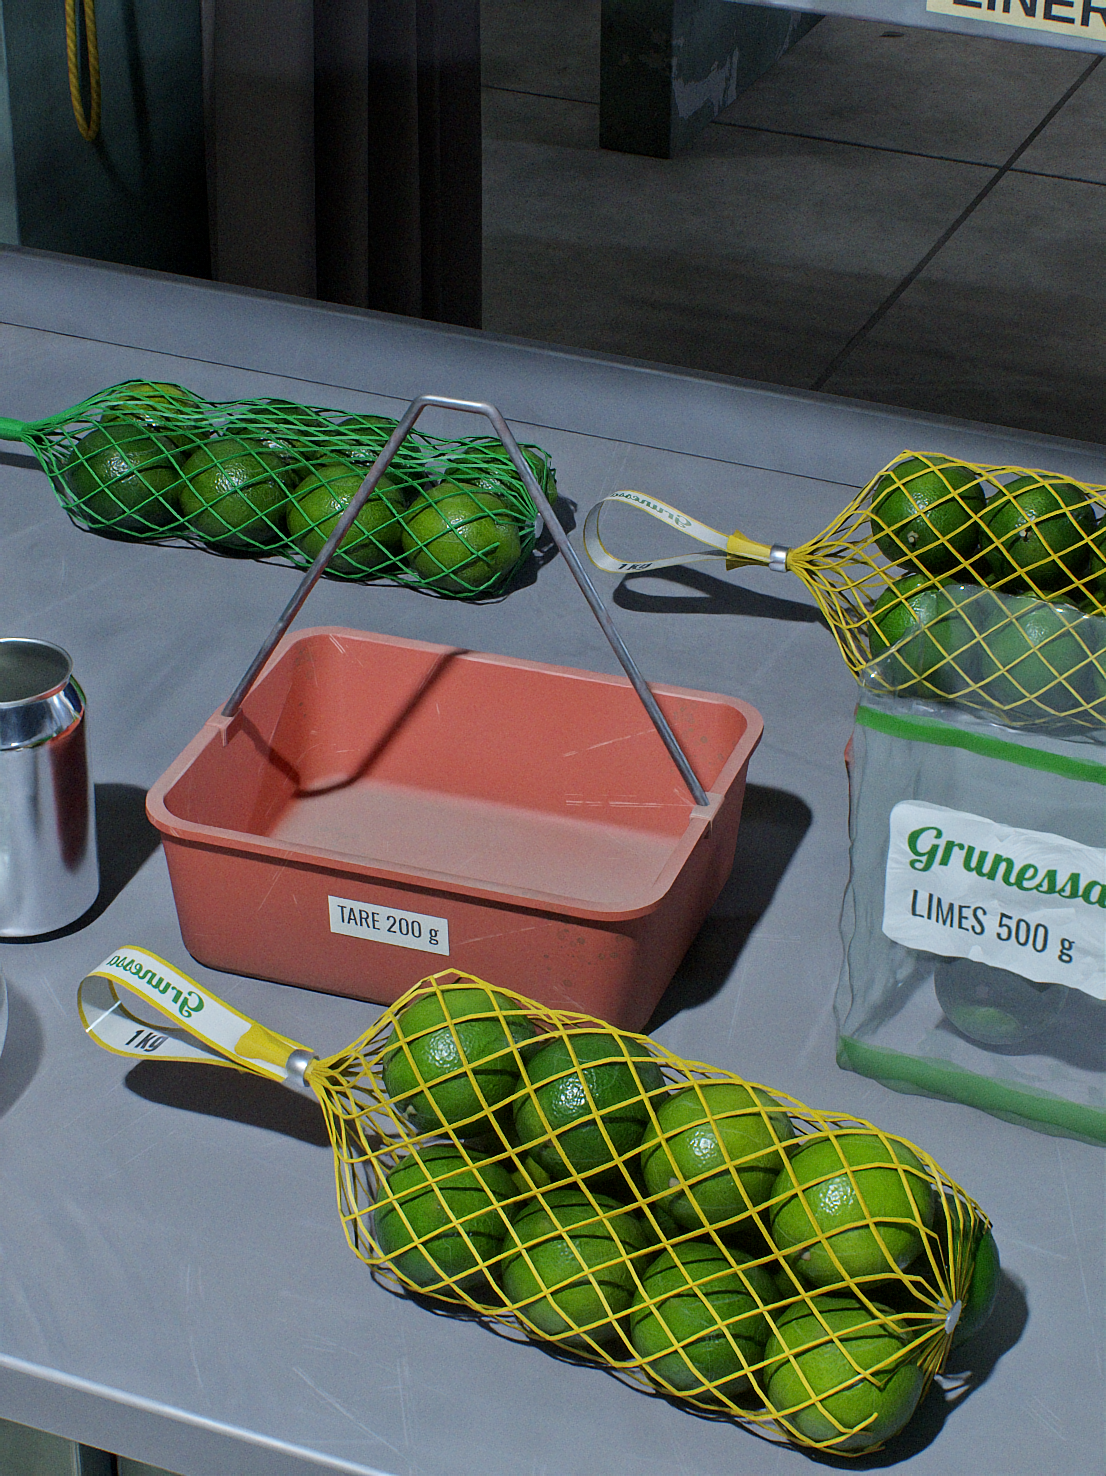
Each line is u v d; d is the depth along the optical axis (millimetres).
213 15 3190
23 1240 1282
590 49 4855
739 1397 1211
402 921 1376
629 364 1827
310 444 1723
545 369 1847
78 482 1732
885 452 1789
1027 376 3946
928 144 4553
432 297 3398
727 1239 1226
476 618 1686
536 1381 1217
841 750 1582
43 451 1787
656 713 1384
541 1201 1194
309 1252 1277
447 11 3329
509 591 1709
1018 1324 1244
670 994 1418
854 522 1773
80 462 1727
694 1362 1176
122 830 1522
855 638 1632
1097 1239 1285
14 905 1430
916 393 3906
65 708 1405
